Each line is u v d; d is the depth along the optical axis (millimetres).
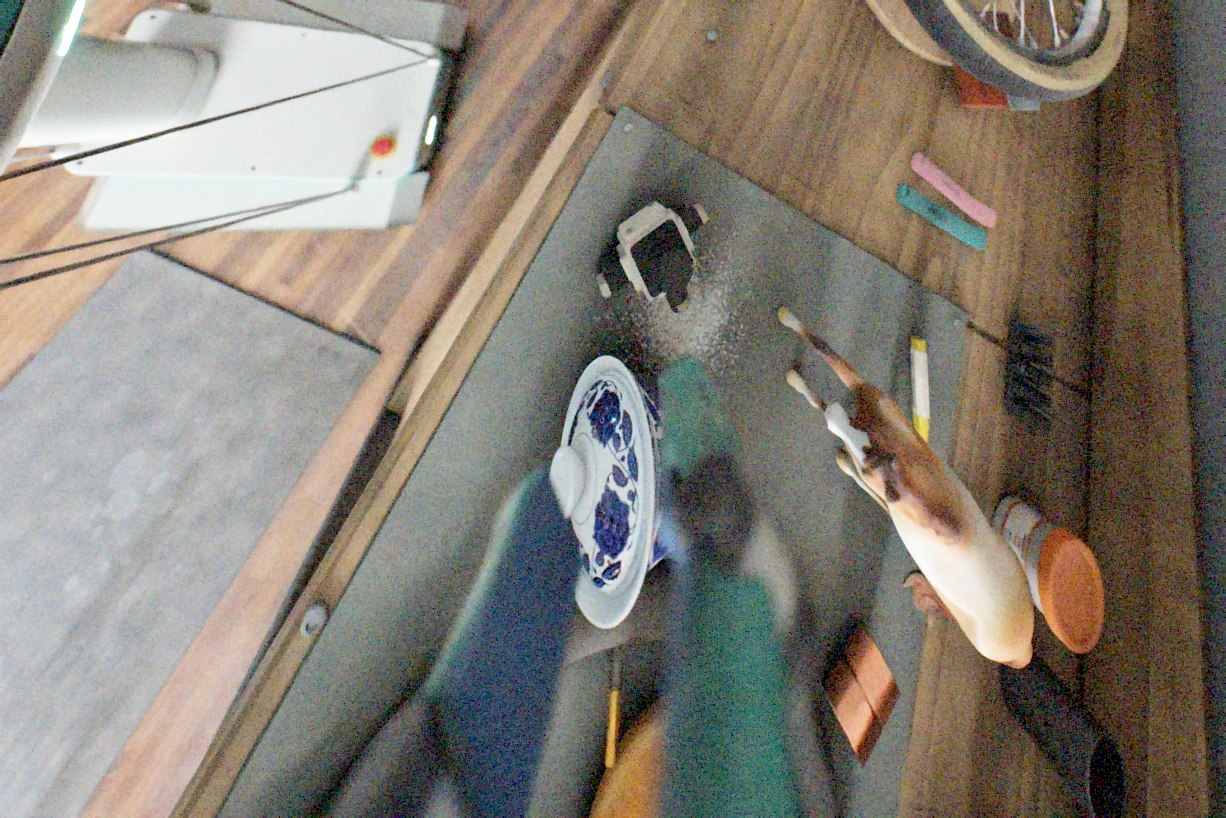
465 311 740
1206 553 331
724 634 55
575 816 218
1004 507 348
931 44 459
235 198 733
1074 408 407
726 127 357
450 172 985
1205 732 288
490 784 64
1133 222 460
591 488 208
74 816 606
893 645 293
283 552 743
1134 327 416
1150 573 336
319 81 769
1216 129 461
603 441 218
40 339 712
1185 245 428
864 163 397
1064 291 443
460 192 981
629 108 329
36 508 663
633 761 216
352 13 870
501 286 271
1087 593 311
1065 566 311
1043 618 339
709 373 298
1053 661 332
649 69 347
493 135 1038
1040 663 311
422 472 233
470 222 972
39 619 638
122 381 727
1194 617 312
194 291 786
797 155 374
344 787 188
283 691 198
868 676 261
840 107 405
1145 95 516
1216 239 417
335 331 843
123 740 636
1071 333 431
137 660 659
